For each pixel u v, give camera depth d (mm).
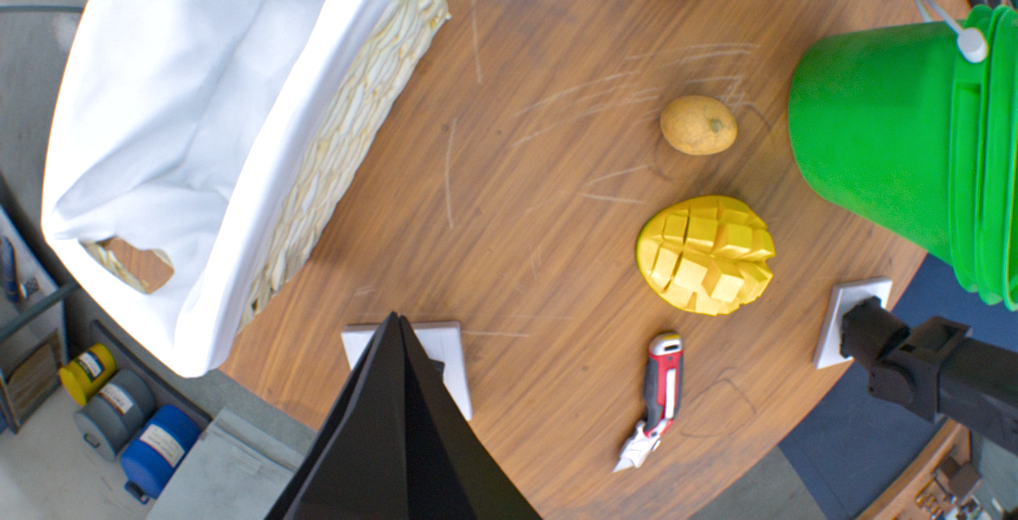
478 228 278
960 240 117
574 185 270
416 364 85
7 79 690
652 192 273
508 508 63
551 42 235
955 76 89
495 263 288
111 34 102
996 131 74
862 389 1021
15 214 985
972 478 468
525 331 309
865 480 818
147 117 156
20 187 941
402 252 282
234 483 1138
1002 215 81
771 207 280
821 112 209
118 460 1119
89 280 131
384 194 267
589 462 368
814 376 349
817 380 352
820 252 296
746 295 259
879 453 827
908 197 150
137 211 167
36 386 798
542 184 269
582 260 290
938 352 180
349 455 52
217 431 1263
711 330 317
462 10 225
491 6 225
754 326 319
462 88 244
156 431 1185
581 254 288
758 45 234
